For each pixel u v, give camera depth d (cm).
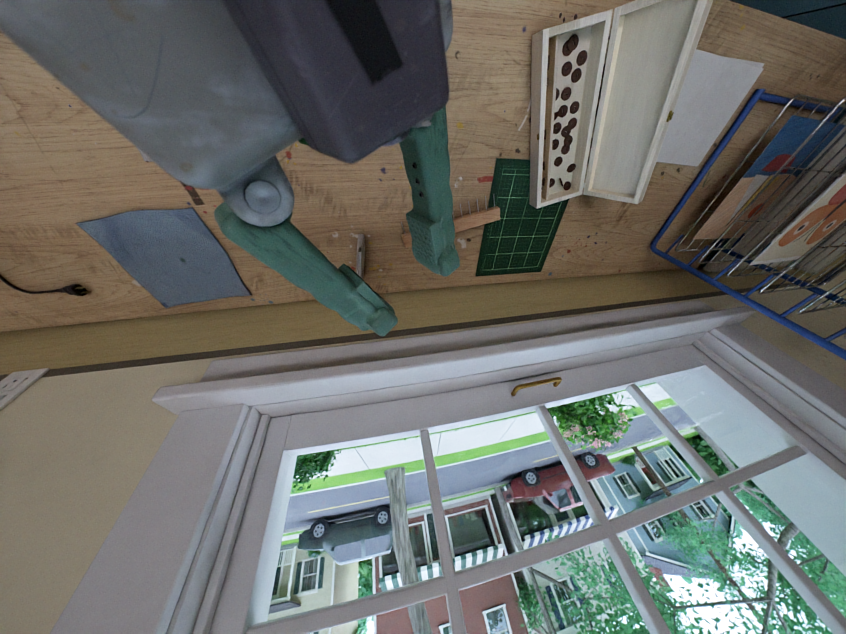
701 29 26.4
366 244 53.5
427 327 57.1
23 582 22.7
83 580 22.2
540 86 36.2
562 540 31.9
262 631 24.7
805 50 41.0
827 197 41.8
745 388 51.4
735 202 56.9
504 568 29.7
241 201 5.9
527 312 62.7
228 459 33.2
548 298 67.8
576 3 32.2
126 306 50.8
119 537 25.0
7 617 20.9
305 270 8.7
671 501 35.4
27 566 23.6
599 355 53.7
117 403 38.9
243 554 29.1
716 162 55.1
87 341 49.3
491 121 41.3
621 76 35.4
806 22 54.9
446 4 5.4
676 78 29.8
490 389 50.3
